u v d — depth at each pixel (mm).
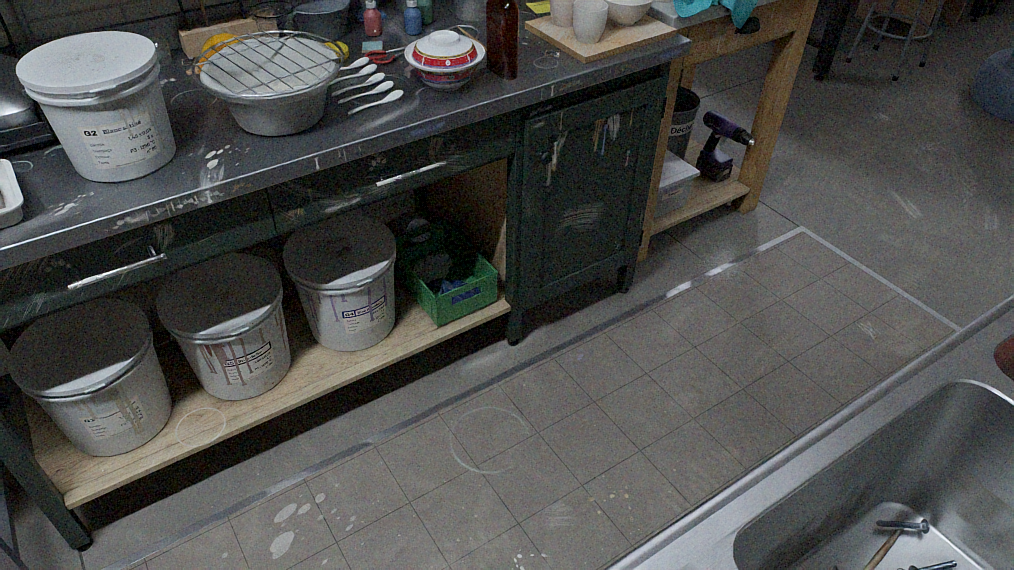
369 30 1816
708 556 789
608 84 1818
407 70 1693
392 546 1749
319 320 1898
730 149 3120
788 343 2268
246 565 1709
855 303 2408
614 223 2140
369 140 1471
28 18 1576
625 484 1885
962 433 1030
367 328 1928
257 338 1732
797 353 2237
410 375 2151
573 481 1889
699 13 1945
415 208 2518
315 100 1446
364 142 1467
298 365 1937
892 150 3131
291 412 2044
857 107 3413
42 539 1751
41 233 1223
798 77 3638
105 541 1749
